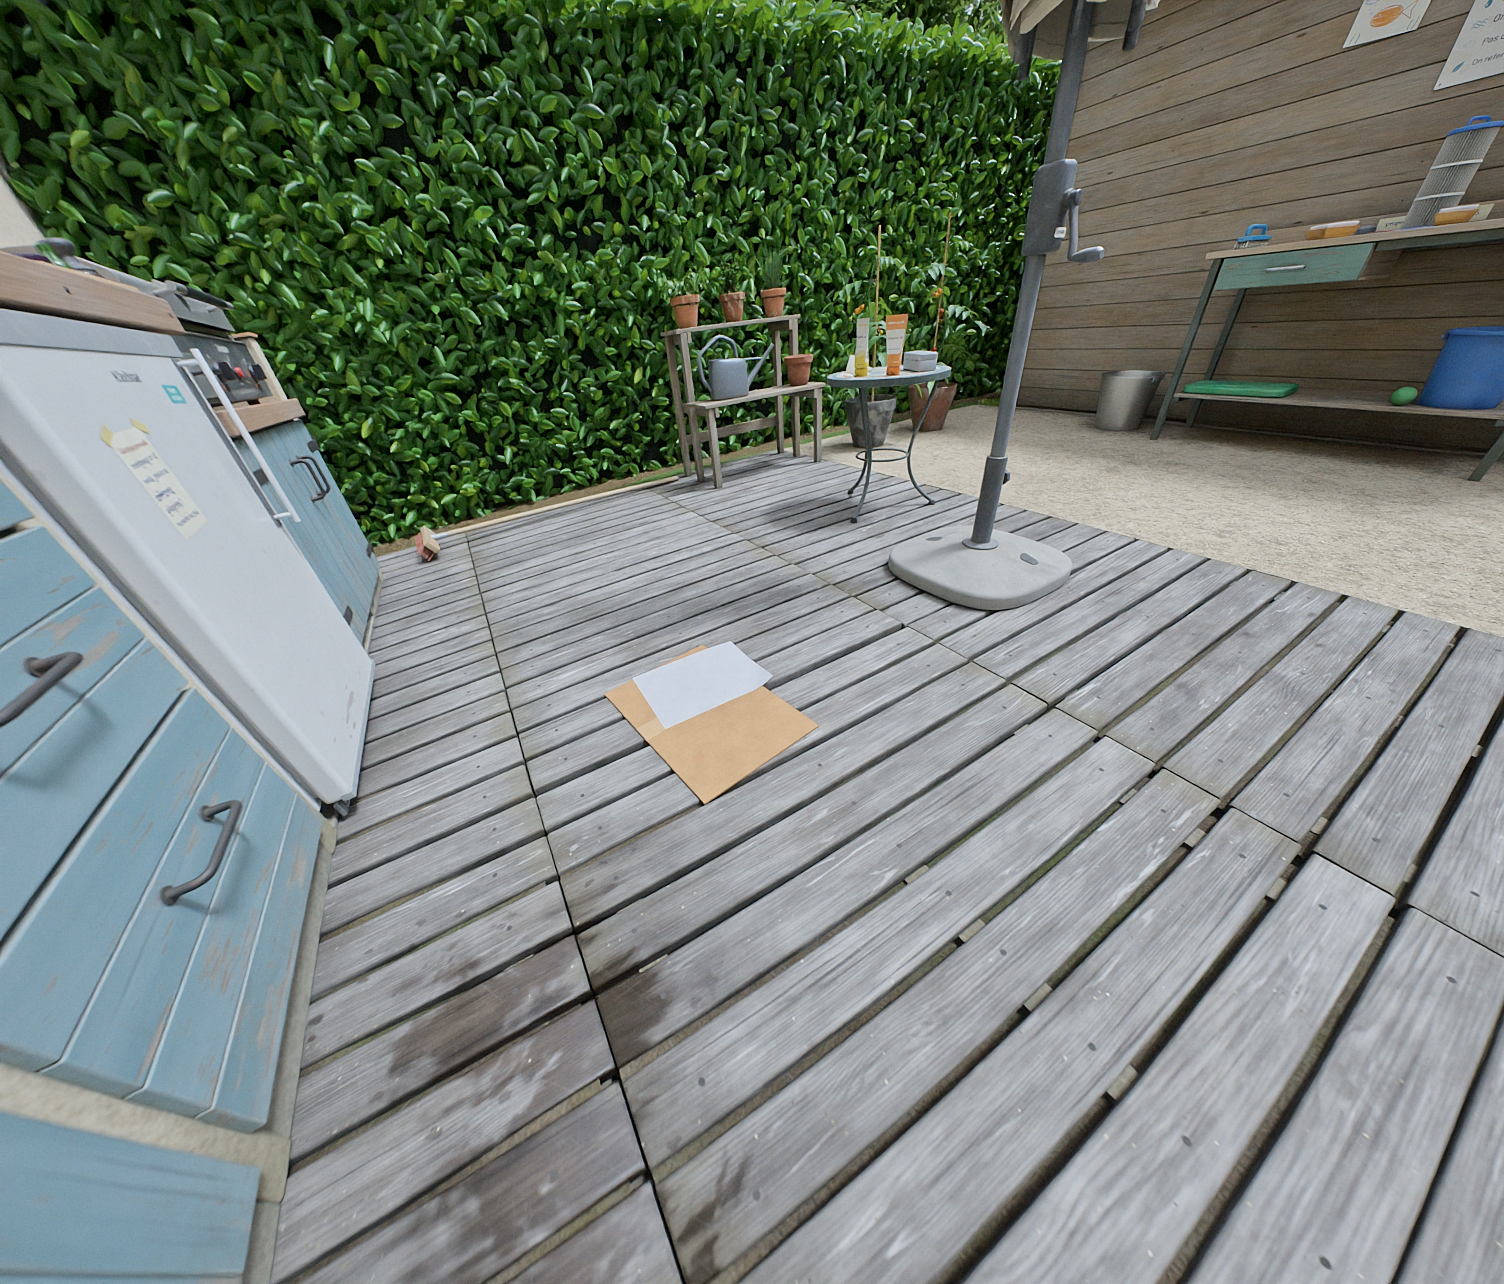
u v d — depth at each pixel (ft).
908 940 2.026
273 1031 1.701
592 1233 1.410
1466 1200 1.219
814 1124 1.572
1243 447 7.129
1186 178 7.330
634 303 8.199
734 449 10.563
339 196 5.816
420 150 6.046
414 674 4.291
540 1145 1.597
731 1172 1.496
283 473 4.024
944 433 9.707
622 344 8.371
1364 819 2.163
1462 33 4.921
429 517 8.309
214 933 1.635
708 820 2.663
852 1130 1.547
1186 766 2.547
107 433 1.893
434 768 3.272
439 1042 1.891
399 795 3.071
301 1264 1.397
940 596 4.275
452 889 2.476
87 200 4.889
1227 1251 1.221
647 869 2.455
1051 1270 1.244
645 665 3.972
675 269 8.162
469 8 5.950
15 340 1.576
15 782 1.204
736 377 7.278
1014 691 3.210
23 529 1.543
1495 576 3.659
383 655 4.655
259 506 3.085
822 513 6.453
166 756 1.739
